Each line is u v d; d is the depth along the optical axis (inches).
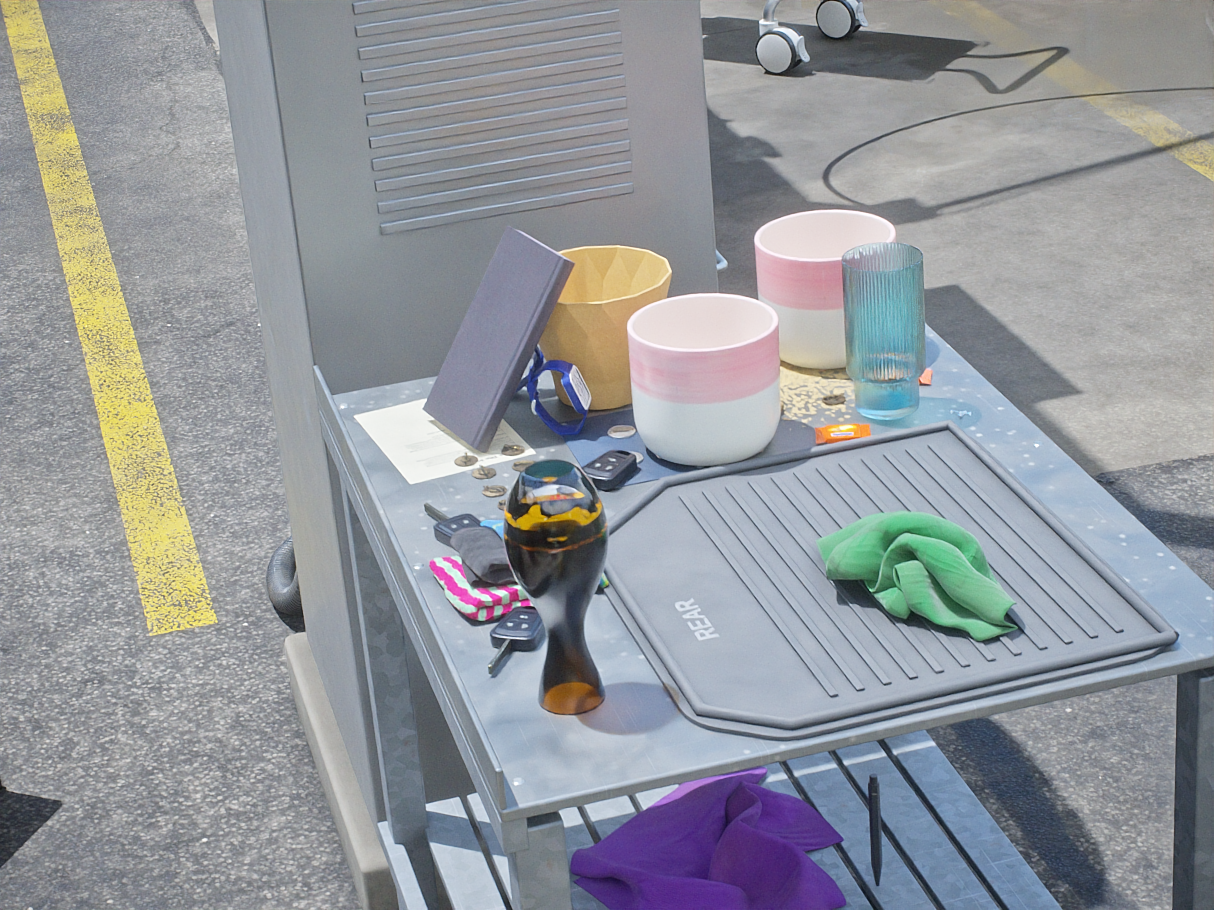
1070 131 213.87
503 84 104.80
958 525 82.52
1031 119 217.38
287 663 137.67
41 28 269.87
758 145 216.93
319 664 132.03
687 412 90.82
